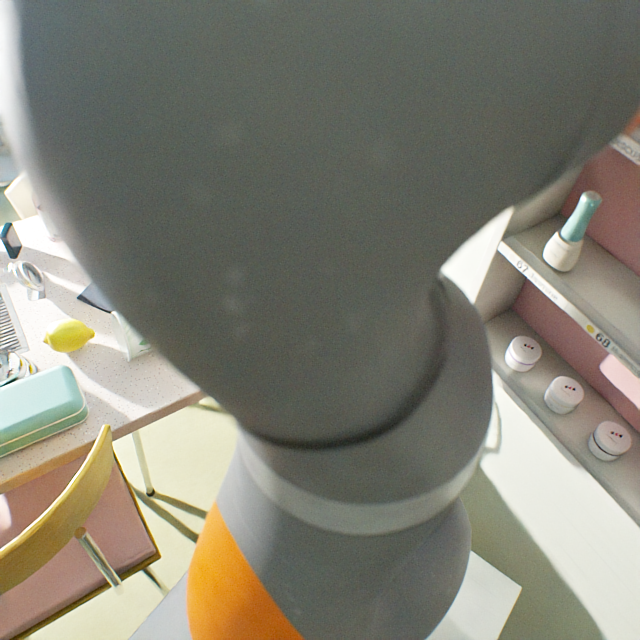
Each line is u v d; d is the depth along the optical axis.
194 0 0.091
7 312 0.950
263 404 0.173
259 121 0.102
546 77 0.120
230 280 0.124
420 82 0.107
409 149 0.115
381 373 0.179
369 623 0.366
